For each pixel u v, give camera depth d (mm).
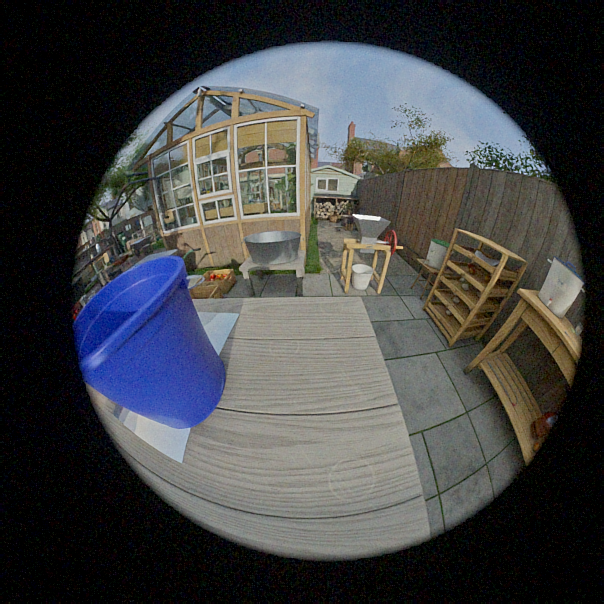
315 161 11409
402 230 3035
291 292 1920
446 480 459
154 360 117
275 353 363
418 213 2422
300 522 103
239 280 2115
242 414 242
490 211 1083
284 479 162
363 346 392
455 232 1166
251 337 395
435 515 286
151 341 113
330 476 172
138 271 191
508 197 814
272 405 265
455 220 1631
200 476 128
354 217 1610
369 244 1687
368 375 328
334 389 301
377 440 220
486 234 1206
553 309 402
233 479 144
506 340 1016
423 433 742
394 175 2986
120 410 138
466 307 1355
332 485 159
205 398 210
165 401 134
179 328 160
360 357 366
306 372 329
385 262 1727
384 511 116
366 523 101
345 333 425
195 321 208
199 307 474
